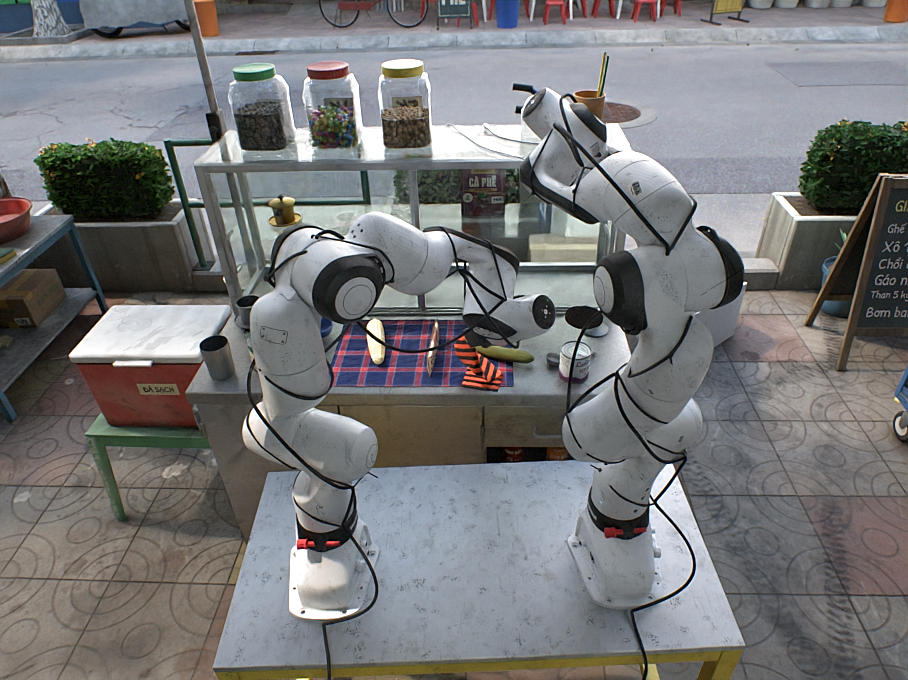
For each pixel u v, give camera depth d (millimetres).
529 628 1180
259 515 1414
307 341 974
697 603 1210
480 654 1143
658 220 886
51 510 2350
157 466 2520
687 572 1266
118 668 1856
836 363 2928
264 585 1270
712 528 2204
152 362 1922
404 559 1311
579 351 1551
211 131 2776
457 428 1629
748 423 2624
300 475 1199
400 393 1563
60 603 2035
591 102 1565
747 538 2165
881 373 2860
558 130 1139
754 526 2205
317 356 1002
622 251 900
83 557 2177
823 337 3097
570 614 1201
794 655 1831
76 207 3443
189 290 3637
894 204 2569
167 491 2412
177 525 2280
